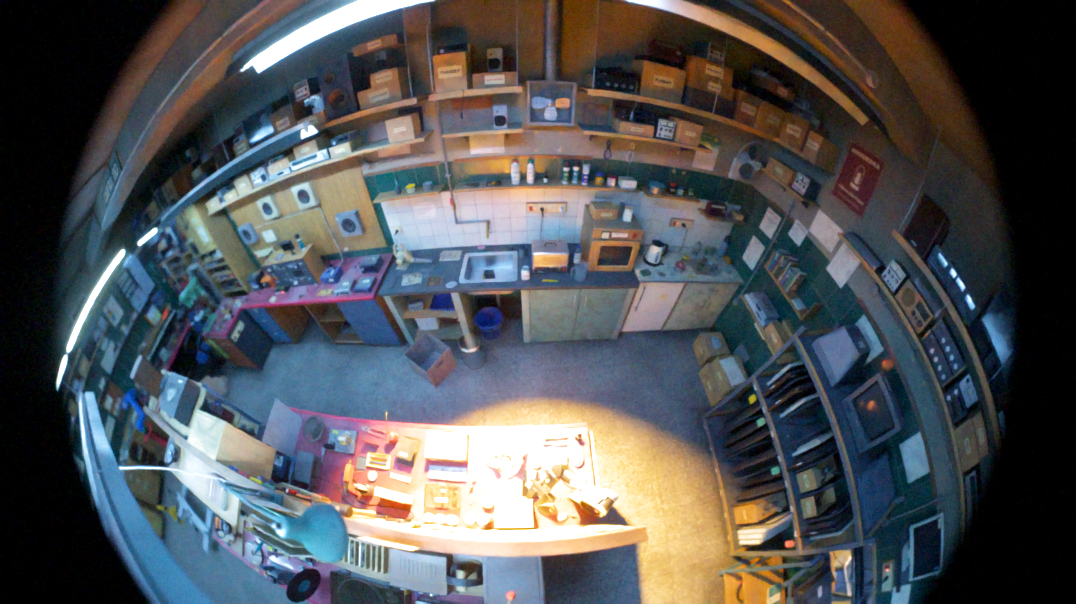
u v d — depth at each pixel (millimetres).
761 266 2121
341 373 2605
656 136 1687
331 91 1118
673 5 373
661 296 2579
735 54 1154
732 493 1758
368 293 2232
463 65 1188
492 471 1357
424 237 2516
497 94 1589
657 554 1557
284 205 1937
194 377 2178
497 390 2582
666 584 1359
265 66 340
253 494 450
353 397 2434
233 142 1152
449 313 2625
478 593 740
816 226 1380
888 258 749
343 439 1313
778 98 1181
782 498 1400
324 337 2912
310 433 1328
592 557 1595
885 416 569
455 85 1284
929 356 379
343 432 1395
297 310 2845
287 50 337
